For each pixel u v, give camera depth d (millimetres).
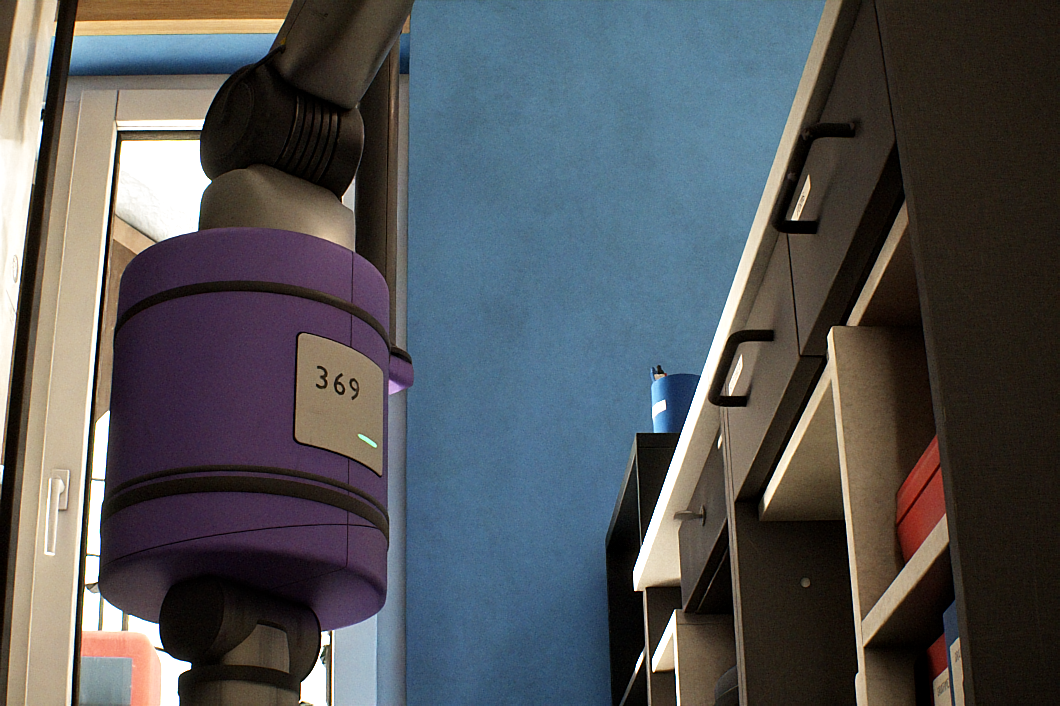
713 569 1845
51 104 2730
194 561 1649
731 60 3140
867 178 1122
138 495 1668
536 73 3104
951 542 935
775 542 1588
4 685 2354
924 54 1059
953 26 1070
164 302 1750
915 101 1043
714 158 3047
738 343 1434
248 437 1669
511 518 2741
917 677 1073
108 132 3177
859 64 1139
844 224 1185
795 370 1349
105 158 3153
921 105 1042
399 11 1889
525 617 2673
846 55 1174
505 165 3018
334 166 1926
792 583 1572
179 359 1712
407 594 2678
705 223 2989
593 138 3051
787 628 1553
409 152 3019
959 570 919
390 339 2053
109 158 3154
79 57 3207
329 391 1725
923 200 1013
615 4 3180
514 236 2958
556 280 2927
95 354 3020
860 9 1133
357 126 1948
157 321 1745
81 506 2885
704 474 1839
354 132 1941
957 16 1074
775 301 1419
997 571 915
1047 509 932
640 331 2894
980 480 938
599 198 2999
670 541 2068
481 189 2995
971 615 904
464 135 3040
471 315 2890
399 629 2828
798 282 1332
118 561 1661
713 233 2982
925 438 1205
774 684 1530
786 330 1376
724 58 3141
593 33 3149
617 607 2643
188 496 1645
